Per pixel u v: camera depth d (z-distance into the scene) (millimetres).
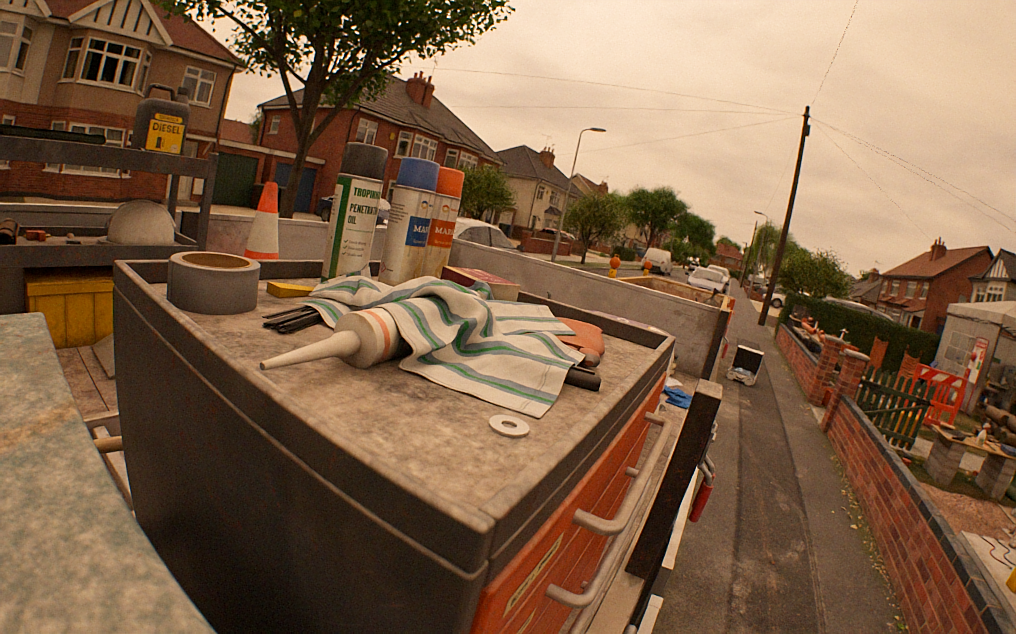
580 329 582
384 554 192
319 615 229
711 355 2228
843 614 1623
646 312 2461
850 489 3074
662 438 466
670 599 1775
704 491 719
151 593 122
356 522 199
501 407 349
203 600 346
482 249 2941
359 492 196
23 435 162
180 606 124
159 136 1205
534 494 208
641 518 976
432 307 439
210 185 1306
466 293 501
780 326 10861
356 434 259
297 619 244
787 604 1738
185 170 1210
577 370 437
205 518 300
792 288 15483
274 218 1750
